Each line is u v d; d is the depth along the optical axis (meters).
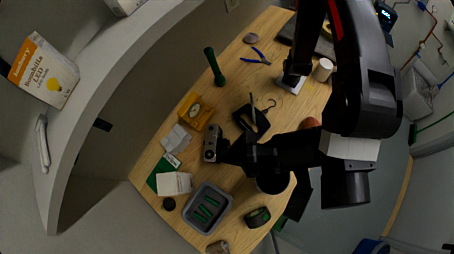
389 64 0.081
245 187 0.430
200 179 0.463
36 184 0.121
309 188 0.183
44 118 0.148
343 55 0.113
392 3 0.504
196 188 0.456
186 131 0.489
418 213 0.437
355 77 0.096
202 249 0.386
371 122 0.090
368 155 0.112
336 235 0.915
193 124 0.495
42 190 0.110
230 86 0.549
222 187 0.443
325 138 0.141
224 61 0.594
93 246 0.173
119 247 0.227
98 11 0.179
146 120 0.481
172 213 0.442
